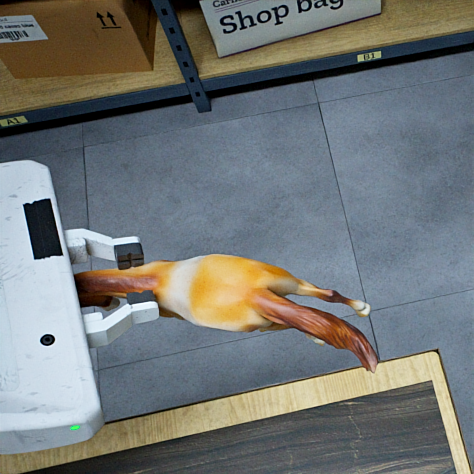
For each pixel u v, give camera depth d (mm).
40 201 431
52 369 380
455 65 1713
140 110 1658
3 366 375
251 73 1572
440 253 1504
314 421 610
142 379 1390
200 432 606
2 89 1532
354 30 1600
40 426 362
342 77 1698
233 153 1608
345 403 617
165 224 1533
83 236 436
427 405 616
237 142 1621
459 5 1631
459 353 1412
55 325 393
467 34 1619
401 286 1472
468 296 1463
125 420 613
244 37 1538
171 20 1383
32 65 1510
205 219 1538
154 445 602
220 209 1548
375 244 1513
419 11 1624
